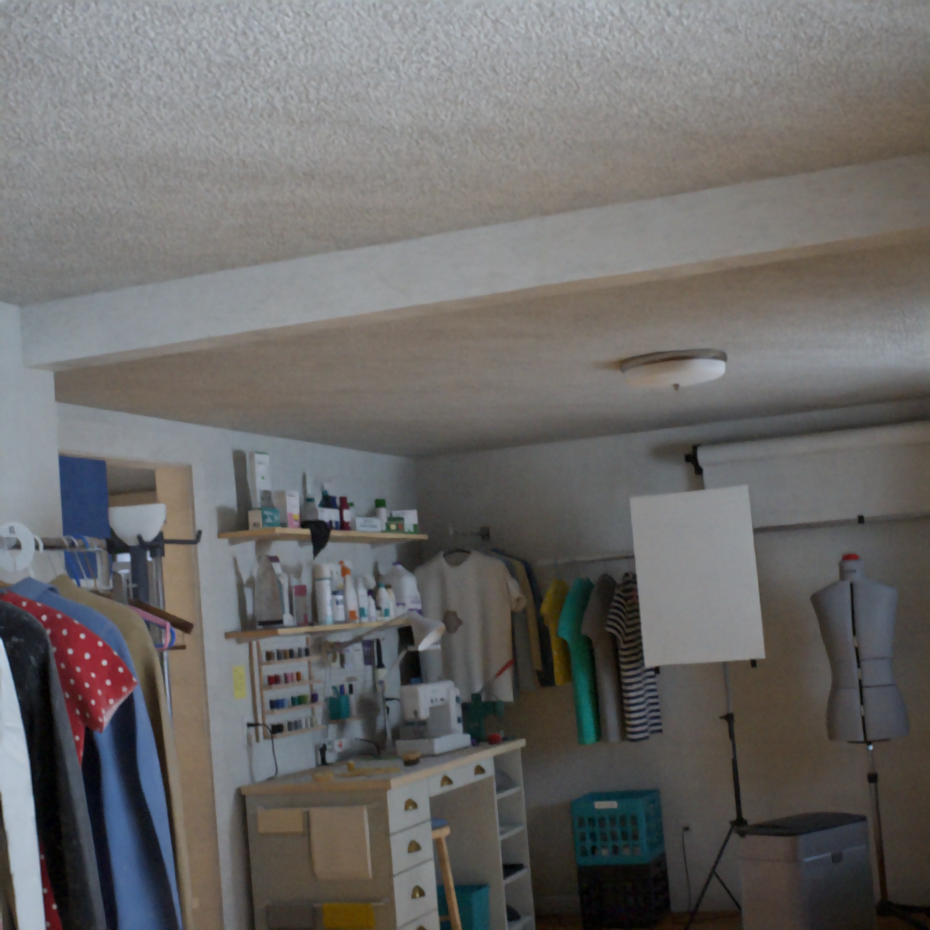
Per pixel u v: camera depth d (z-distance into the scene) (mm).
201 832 5838
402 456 7841
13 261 3302
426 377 5362
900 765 7131
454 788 6424
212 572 6035
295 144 2673
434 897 6113
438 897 6683
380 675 7196
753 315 4690
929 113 2790
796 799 7278
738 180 3144
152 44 2168
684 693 7484
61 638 2749
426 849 6093
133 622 2959
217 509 6124
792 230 3125
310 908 5830
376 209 3138
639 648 7204
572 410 6584
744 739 7376
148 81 2311
